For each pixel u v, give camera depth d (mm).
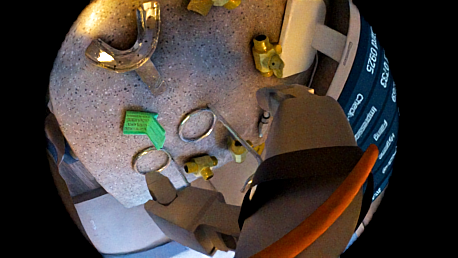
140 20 103
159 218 61
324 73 358
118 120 155
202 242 54
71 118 110
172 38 138
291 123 53
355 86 194
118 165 191
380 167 162
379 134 165
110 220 1064
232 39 180
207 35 158
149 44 128
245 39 190
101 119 140
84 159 146
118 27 98
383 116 150
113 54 110
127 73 132
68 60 77
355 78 189
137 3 94
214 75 201
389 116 134
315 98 64
